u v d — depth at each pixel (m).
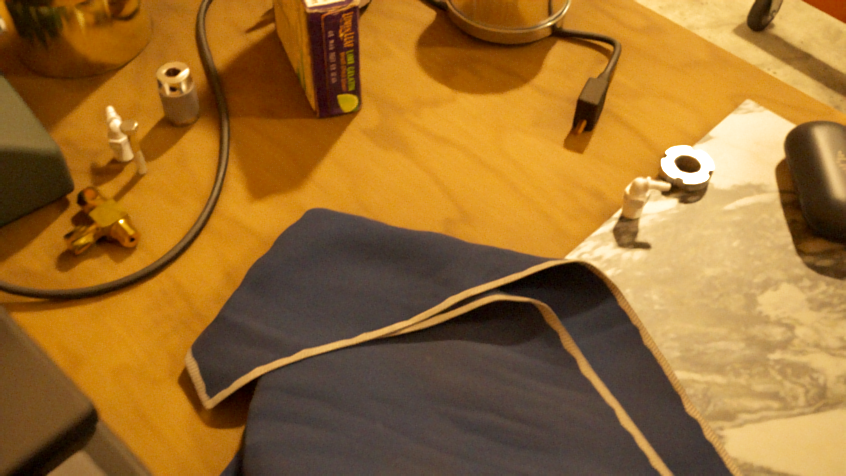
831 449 0.376
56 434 0.208
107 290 0.419
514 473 0.350
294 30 0.487
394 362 0.386
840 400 0.391
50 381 0.216
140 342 0.405
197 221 0.445
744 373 0.398
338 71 0.476
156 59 0.529
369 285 0.417
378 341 0.399
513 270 0.407
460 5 0.535
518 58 0.536
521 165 0.480
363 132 0.494
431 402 0.370
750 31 2.012
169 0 0.565
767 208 0.461
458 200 0.463
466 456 0.355
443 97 0.513
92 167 0.473
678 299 0.423
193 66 0.526
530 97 0.515
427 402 0.370
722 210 0.459
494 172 0.476
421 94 0.514
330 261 0.421
